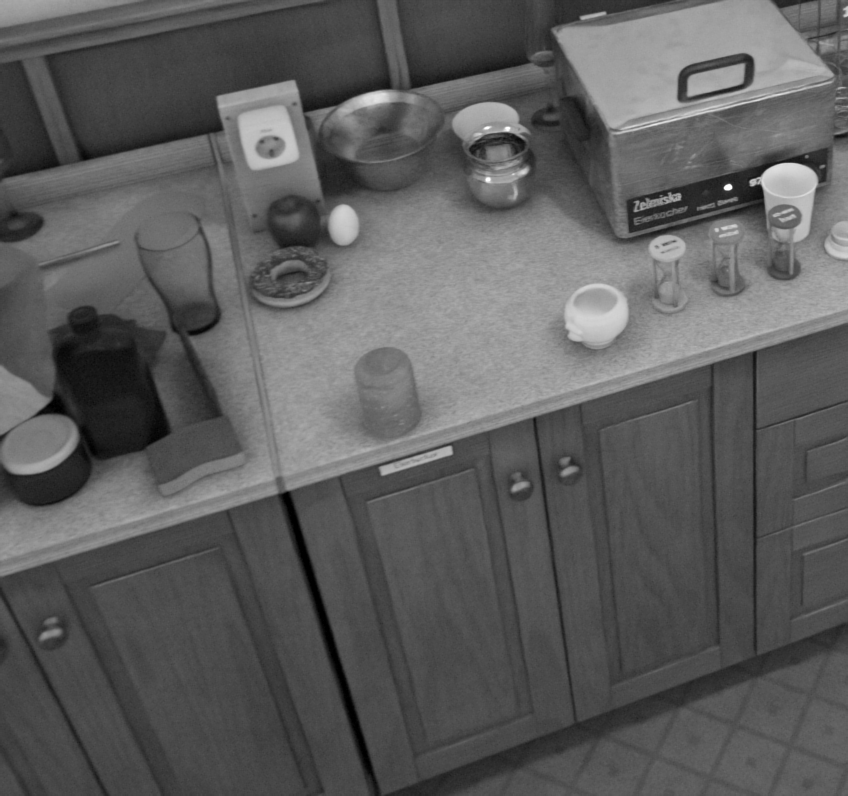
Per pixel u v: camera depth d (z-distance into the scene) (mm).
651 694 2270
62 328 1870
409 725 2079
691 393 1919
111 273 1958
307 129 2091
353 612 1884
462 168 2154
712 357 1854
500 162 2017
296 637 1867
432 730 2100
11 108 2018
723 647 2277
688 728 2336
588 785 2257
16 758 1798
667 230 2036
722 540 2117
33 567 1627
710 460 2014
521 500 1845
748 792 2248
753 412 1997
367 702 2000
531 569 1980
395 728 2058
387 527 1824
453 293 1928
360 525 1809
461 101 2270
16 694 1726
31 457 1607
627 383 1818
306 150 1988
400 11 2176
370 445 1710
